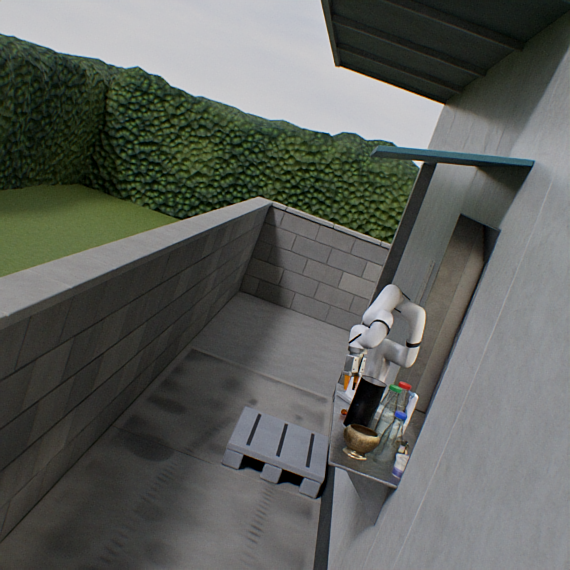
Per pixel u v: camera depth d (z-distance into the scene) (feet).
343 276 35.589
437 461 8.016
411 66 19.046
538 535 4.682
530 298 6.835
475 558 5.673
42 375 10.783
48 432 12.137
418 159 11.471
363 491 9.978
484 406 7.034
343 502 13.673
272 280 35.845
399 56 18.194
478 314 8.676
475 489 6.346
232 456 17.198
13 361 9.390
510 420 6.123
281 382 24.693
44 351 10.480
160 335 19.289
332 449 10.022
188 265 19.610
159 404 19.351
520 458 5.553
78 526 12.829
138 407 18.691
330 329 34.843
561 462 4.771
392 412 12.362
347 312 35.768
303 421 21.881
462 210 12.564
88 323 12.202
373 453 10.405
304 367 27.322
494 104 13.191
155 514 14.132
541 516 4.754
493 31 12.152
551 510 4.636
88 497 13.855
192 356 24.051
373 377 12.211
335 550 12.472
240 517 15.172
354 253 35.426
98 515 13.393
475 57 14.863
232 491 16.149
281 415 21.727
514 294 7.435
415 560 7.349
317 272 35.653
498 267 8.532
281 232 35.556
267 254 35.720
